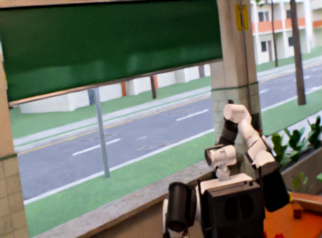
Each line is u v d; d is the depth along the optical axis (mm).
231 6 4252
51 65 2963
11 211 2614
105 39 3296
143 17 3577
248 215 1627
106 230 3253
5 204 2587
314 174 5578
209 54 4196
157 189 3755
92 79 3210
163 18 3745
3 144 2587
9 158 2607
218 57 4295
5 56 2723
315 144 6010
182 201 1635
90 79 3197
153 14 3659
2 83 2583
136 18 3522
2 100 2583
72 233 3055
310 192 5496
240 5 4313
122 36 3416
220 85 4511
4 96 2592
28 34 2838
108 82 3303
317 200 3254
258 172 1603
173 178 4010
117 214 3292
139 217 3492
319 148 5795
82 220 3297
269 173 1652
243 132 2053
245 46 4352
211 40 4219
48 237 3058
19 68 2792
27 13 2839
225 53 4387
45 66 2929
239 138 4404
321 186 5732
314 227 2806
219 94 4532
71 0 3043
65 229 3163
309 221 2913
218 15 4301
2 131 2583
